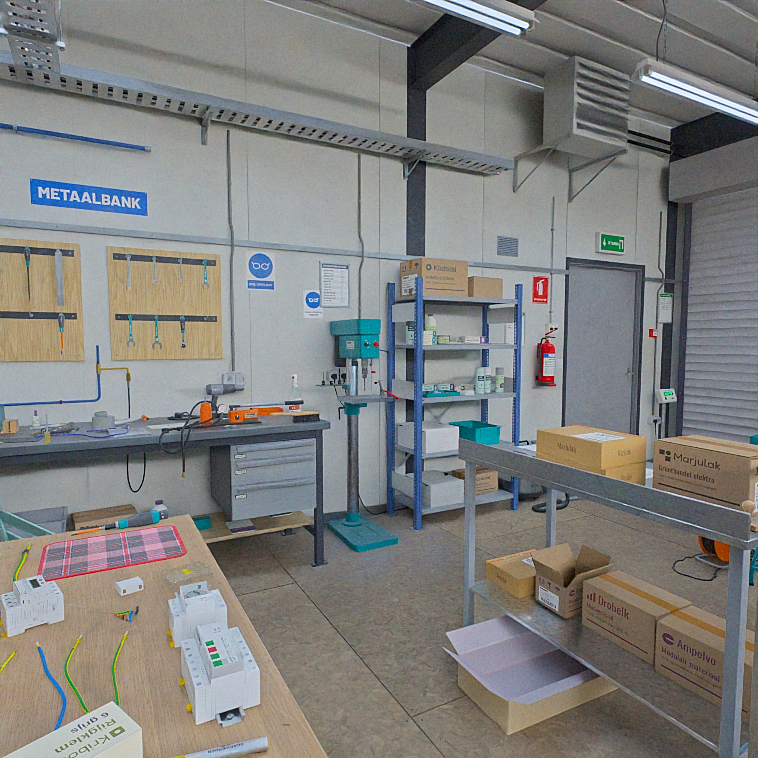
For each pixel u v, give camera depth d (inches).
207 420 114.26
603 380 213.73
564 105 162.51
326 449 154.69
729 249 206.07
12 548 50.67
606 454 68.67
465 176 171.76
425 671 85.60
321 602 108.23
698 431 219.24
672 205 223.41
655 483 69.63
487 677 83.75
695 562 127.88
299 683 82.58
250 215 139.61
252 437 116.41
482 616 102.73
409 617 102.35
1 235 114.44
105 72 112.18
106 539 52.67
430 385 162.04
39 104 116.10
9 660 32.71
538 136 185.49
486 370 162.49
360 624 99.82
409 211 162.45
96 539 52.67
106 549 50.13
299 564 126.69
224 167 135.64
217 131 134.23
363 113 153.09
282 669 86.11
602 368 212.95
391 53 156.08
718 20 146.03
